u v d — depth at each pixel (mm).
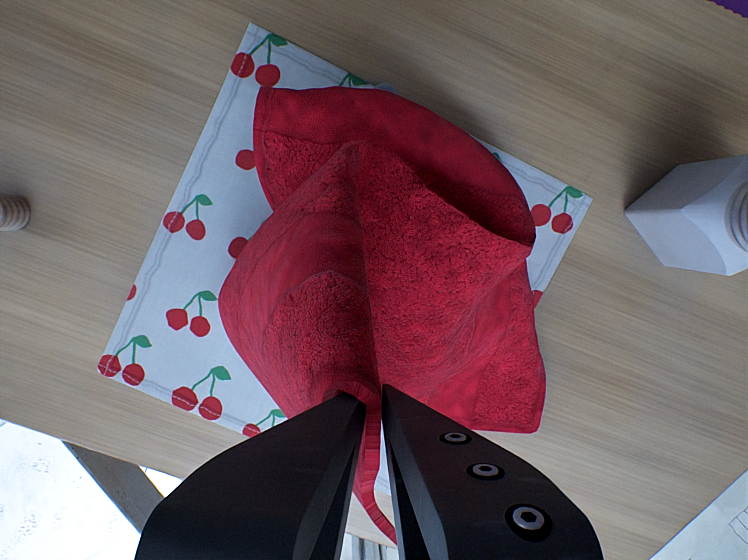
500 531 68
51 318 310
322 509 85
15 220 290
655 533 354
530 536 66
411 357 258
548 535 67
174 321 314
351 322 144
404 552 104
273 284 180
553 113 317
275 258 188
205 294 314
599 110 318
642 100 320
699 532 355
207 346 317
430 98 311
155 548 65
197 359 318
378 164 226
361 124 240
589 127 319
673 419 345
